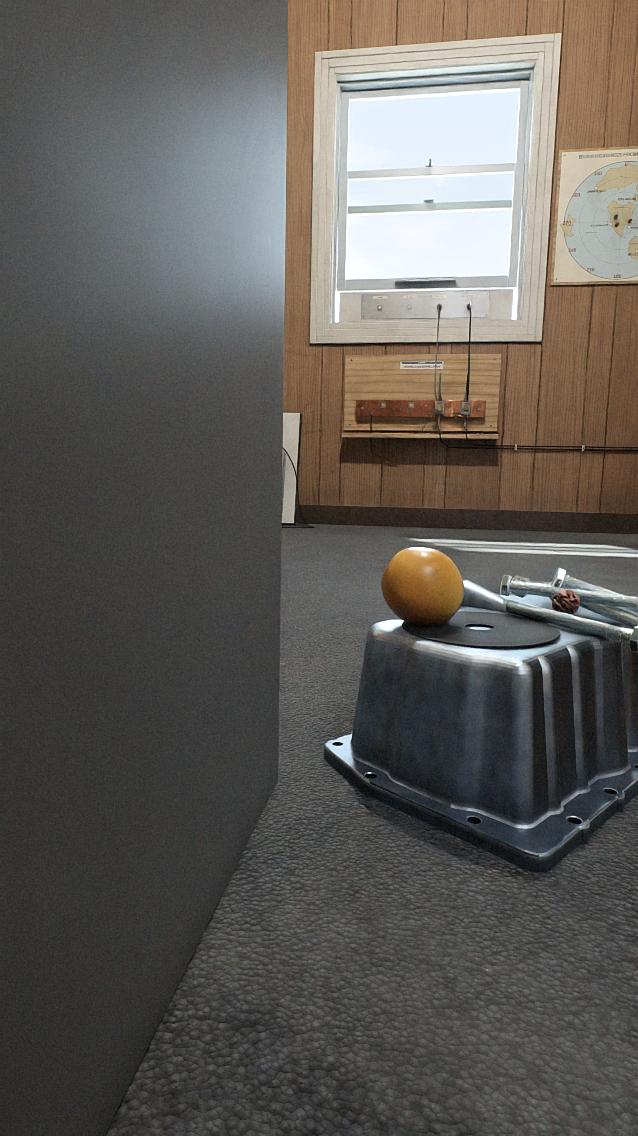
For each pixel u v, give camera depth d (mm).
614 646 527
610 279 2955
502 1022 300
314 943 348
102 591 224
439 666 482
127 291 233
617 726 529
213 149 315
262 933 355
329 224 3113
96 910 229
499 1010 307
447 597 524
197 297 302
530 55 2890
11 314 169
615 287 2968
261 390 425
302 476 3301
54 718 198
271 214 431
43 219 181
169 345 272
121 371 231
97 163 209
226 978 323
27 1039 191
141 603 256
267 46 404
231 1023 297
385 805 496
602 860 430
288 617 1140
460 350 3106
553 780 464
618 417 3038
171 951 305
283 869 413
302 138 3090
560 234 2963
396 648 519
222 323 340
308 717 672
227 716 379
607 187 2909
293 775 542
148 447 256
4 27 162
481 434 3046
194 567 314
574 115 2903
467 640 499
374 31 2982
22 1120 190
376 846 441
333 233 3153
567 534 3006
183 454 293
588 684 512
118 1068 253
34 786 189
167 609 282
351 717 675
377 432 3215
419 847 441
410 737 498
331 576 1612
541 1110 259
